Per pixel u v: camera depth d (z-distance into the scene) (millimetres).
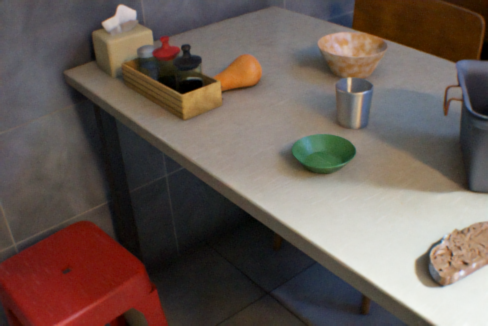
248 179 860
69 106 1377
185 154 938
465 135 843
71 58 1328
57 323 1007
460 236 685
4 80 1237
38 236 1463
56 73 1318
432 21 1477
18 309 1060
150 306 1162
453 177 825
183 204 1761
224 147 948
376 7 1608
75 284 1099
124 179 1454
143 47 1158
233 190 844
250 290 1680
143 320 1598
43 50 1272
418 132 950
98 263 1152
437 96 1069
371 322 1528
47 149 1383
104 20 1343
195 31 1497
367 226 742
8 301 1111
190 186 1750
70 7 1271
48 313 1029
